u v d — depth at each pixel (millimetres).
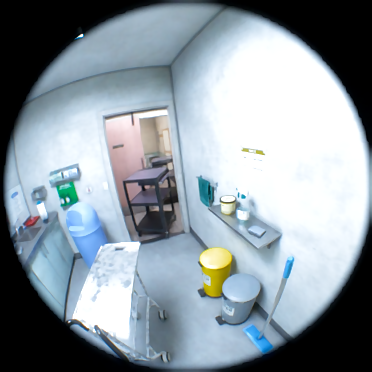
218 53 988
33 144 1512
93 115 1812
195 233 2596
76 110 1688
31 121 1393
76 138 1803
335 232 521
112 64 1486
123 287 772
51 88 1348
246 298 947
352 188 419
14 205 1275
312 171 629
